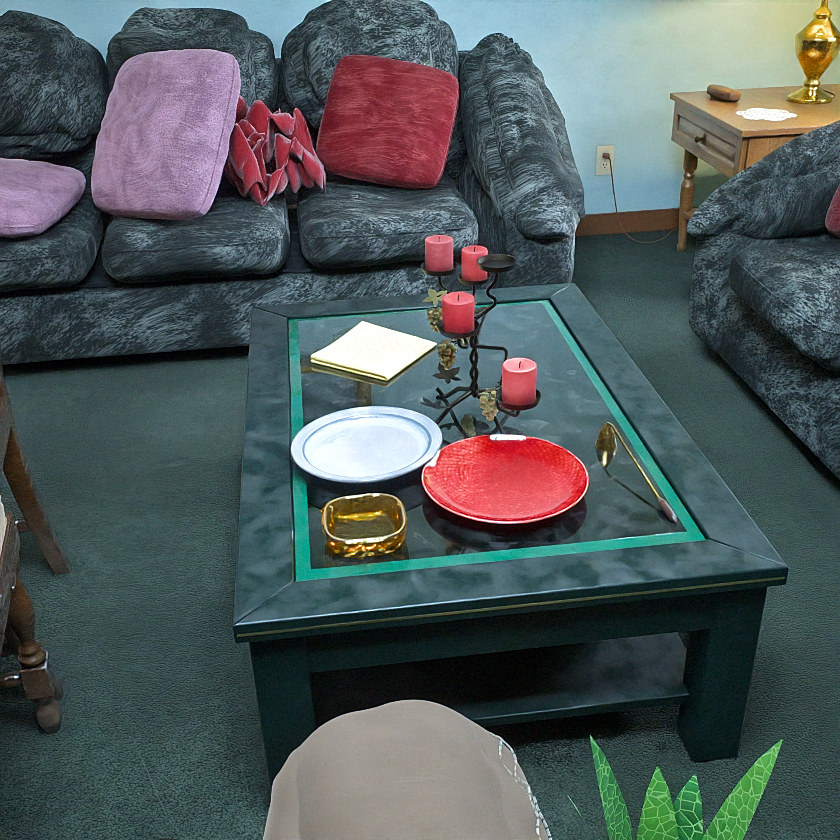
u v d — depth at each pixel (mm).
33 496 2000
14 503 2354
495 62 3228
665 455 1688
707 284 2756
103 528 2250
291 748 1477
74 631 1940
